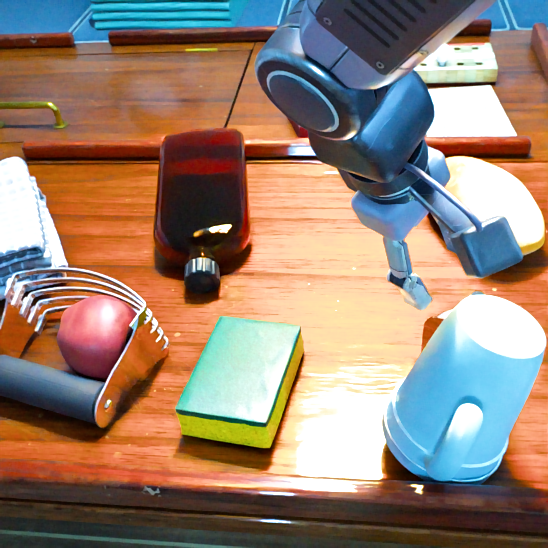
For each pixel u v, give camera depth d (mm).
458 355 407
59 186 795
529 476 465
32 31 1998
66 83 1014
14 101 980
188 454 499
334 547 1210
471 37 1032
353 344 570
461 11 209
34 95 991
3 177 682
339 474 477
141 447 507
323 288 626
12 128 916
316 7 254
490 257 320
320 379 544
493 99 871
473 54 928
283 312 606
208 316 609
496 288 609
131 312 542
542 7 1847
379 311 598
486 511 421
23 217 643
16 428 529
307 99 302
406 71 258
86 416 509
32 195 675
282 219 712
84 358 519
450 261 641
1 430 529
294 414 520
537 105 857
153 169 808
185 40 1092
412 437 444
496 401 407
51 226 698
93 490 458
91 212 749
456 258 644
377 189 370
